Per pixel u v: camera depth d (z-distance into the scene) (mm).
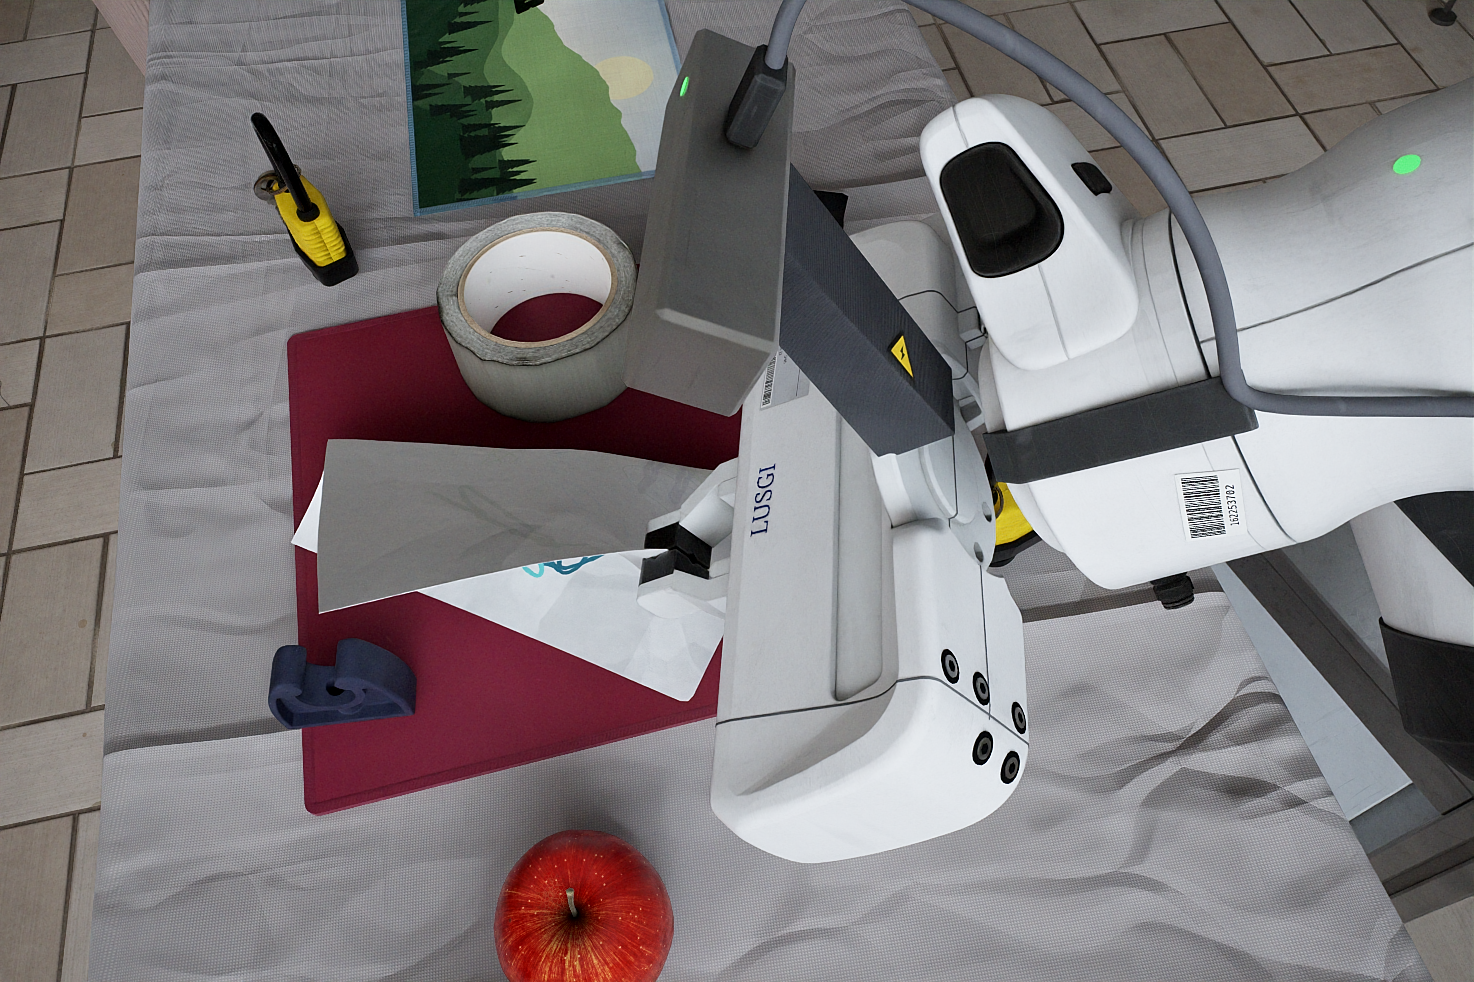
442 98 716
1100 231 252
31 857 1236
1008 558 515
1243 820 457
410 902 453
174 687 504
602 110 705
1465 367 213
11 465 1521
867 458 316
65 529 1463
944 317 329
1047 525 279
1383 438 230
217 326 620
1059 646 503
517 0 751
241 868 462
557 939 395
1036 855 455
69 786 1277
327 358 602
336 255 611
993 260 260
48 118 1907
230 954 444
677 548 363
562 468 477
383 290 632
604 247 573
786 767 275
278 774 483
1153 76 1870
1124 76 1872
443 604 521
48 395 1584
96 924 450
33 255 1733
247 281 638
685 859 459
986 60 1906
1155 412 239
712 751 483
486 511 413
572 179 672
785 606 304
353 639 461
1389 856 652
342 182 681
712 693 493
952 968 433
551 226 582
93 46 2009
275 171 592
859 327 251
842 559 303
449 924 448
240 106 721
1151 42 1917
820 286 240
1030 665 499
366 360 601
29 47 2014
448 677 501
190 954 444
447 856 462
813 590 301
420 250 648
